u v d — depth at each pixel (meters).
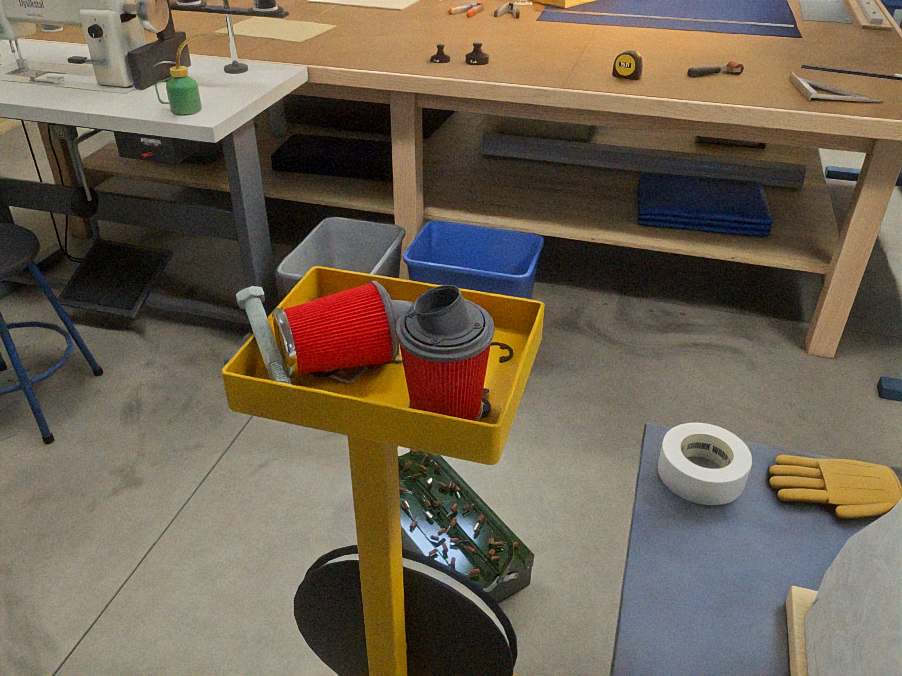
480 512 1.800
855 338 2.564
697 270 2.925
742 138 2.199
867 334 2.583
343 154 2.959
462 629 1.019
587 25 2.751
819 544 1.071
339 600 1.063
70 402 2.280
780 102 2.075
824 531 1.090
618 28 2.718
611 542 1.863
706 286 2.830
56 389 2.329
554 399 2.300
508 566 1.632
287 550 1.839
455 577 1.005
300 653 1.620
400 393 0.804
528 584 1.756
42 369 2.409
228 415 2.236
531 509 1.947
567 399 2.301
